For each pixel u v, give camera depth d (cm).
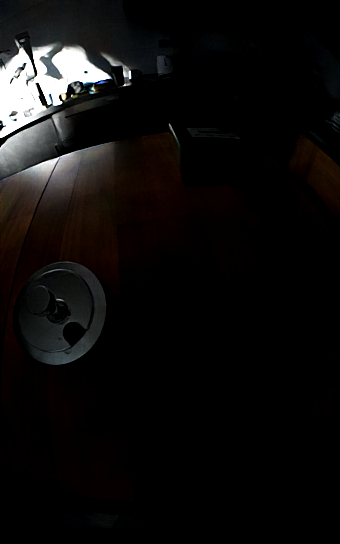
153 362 14.5
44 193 35.7
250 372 11.4
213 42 73.0
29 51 54.8
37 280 12.7
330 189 16.5
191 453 7.6
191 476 5.4
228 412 9.6
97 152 42.4
